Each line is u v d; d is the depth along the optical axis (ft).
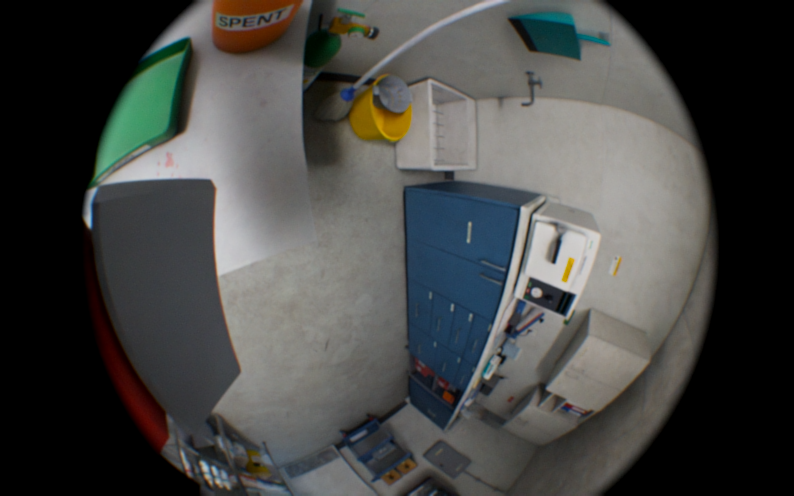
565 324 3.759
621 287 2.416
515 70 1.977
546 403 3.710
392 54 1.465
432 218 3.911
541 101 2.771
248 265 2.741
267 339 3.238
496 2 0.523
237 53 0.214
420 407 7.799
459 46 1.646
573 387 2.766
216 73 0.206
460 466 4.721
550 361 4.223
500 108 3.577
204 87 0.202
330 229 3.692
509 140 3.768
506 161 4.032
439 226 3.837
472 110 3.964
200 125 0.248
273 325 3.293
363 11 0.946
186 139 0.232
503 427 6.283
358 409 6.216
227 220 0.389
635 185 1.753
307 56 1.092
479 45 1.526
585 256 1.952
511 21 0.798
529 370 4.878
